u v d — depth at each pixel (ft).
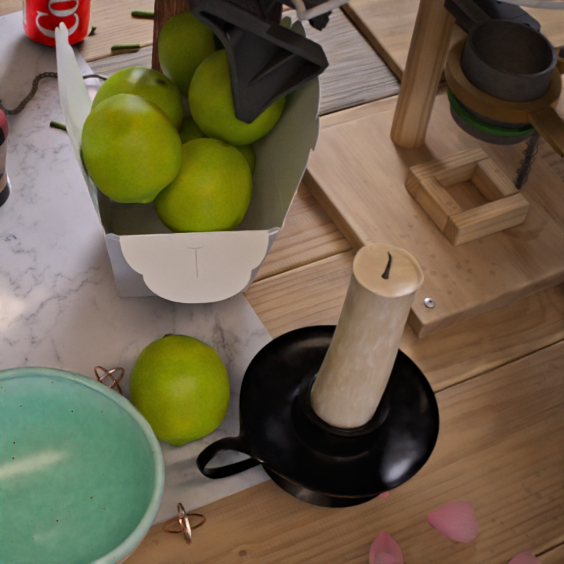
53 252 3.041
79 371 2.826
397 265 2.251
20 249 3.046
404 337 2.898
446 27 2.866
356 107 3.386
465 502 2.604
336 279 3.004
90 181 2.669
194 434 2.594
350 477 2.537
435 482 2.659
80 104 2.757
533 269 2.953
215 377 2.578
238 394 2.789
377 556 2.536
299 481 2.503
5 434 2.599
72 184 3.181
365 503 2.629
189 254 2.664
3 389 2.554
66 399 2.577
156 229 3.085
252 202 2.935
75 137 2.562
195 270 2.659
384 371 2.394
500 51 2.782
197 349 2.587
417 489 2.649
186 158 2.634
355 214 3.055
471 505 2.601
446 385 2.819
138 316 2.921
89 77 3.407
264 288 2.985
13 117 3.336
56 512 2.573
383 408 2.553
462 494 2.640
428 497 2.636
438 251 2.984
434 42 2.903
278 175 2.744
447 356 2.865
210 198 2.623
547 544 2.563
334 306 2.953
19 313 2.926
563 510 2.613
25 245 3.054
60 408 2.589
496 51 2.784
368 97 3.412
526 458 2.694
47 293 2.963
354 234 3.026
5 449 2.603
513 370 2.841
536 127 2.617
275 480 2.639
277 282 2.997
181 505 2.555
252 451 2.509
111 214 3.096
